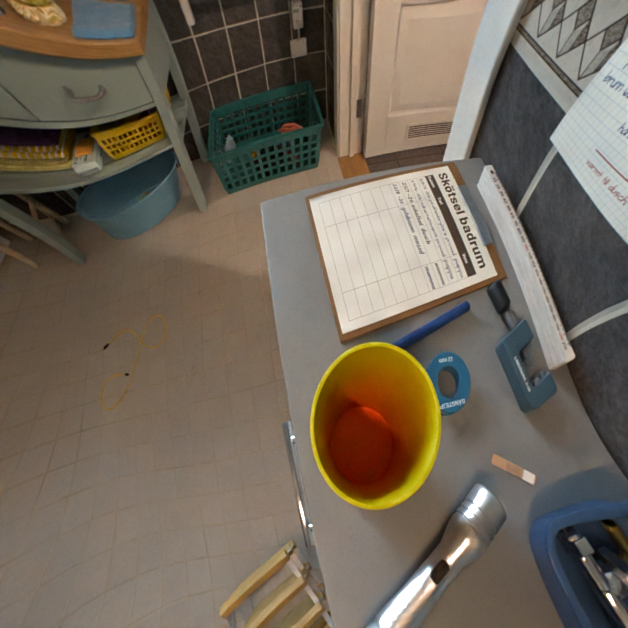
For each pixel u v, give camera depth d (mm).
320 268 352
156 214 1384
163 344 1220
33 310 1283
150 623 867
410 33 1022
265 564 851
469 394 302
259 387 1163
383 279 342
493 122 366
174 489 1017
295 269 352
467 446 283
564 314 305
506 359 297
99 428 1085
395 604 215
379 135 1434
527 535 248
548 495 259
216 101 1348
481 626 225
